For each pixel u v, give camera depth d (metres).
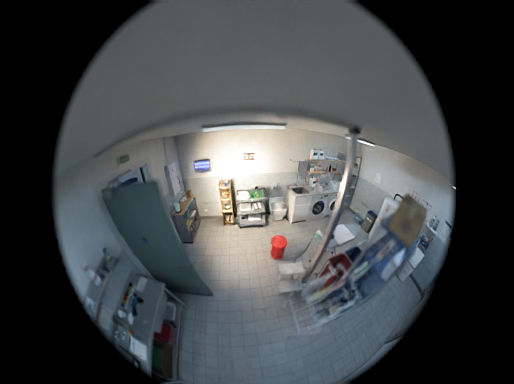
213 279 1.885
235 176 3.160
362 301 0.550
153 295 0.757
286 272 1.580
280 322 1.178
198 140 2.654
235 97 0.439
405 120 0.152
